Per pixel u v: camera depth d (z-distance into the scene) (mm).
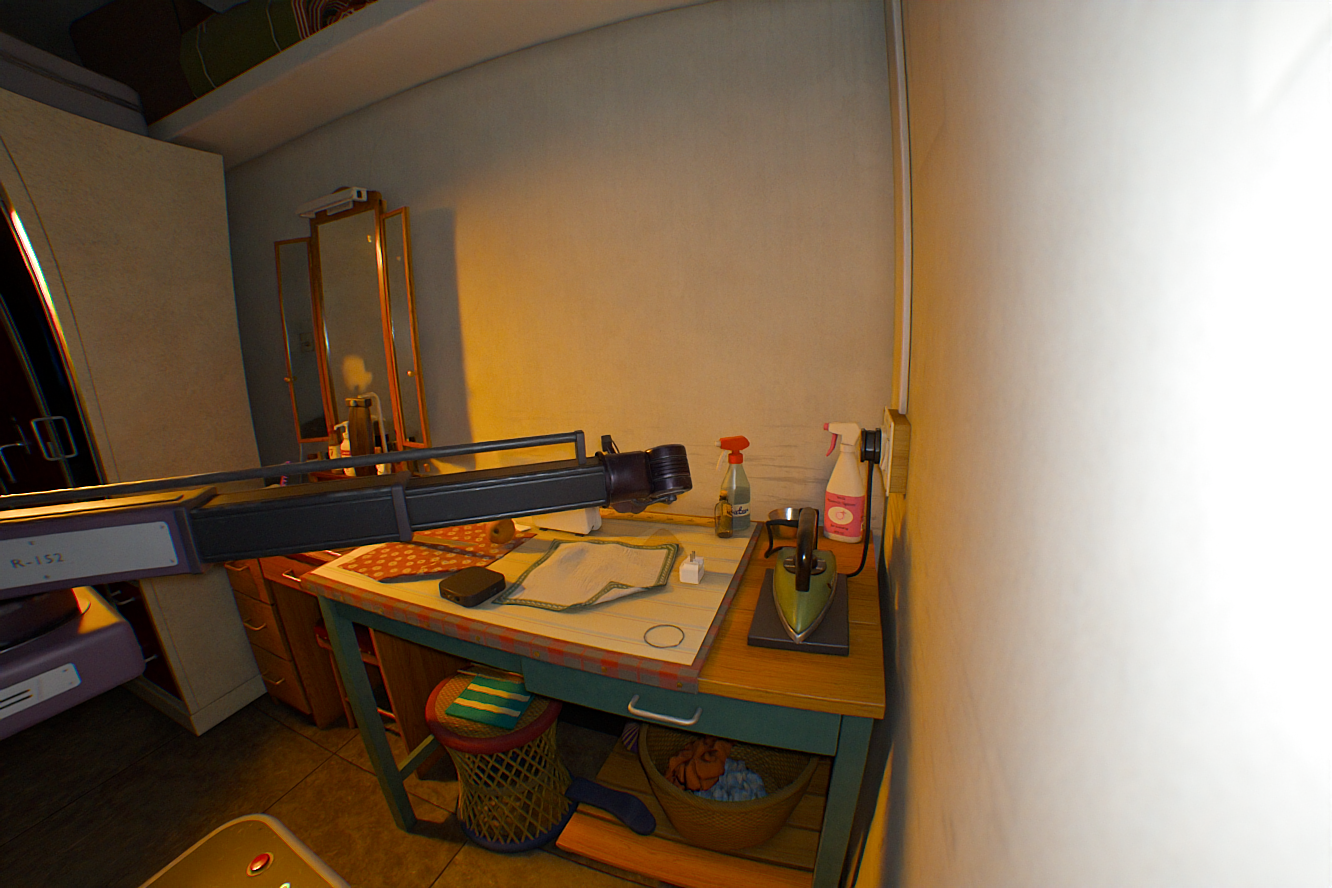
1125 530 148
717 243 1134
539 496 707
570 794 1096
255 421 1905
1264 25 100
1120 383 156
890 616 835
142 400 1286
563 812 1233
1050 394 223
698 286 1172
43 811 1198
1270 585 91
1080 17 168
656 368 1253
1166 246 126
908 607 645
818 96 984
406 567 1015
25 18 1705
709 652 746
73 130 1109
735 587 917
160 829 1126
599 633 789
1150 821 118
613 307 1254
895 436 756
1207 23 113
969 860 248
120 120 1214
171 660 1358
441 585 896
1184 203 118
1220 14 110
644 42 1072
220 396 1529
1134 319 146
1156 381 133
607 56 1108
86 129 1127
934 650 451
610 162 1170
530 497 703
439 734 1079
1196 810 105
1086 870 142
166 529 533
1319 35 91
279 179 1568
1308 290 87
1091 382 179
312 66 1076
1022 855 186
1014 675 237
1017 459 269
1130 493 147
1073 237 190
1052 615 201
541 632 793
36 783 1278
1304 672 85
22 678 479
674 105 1088
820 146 1010
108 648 535
